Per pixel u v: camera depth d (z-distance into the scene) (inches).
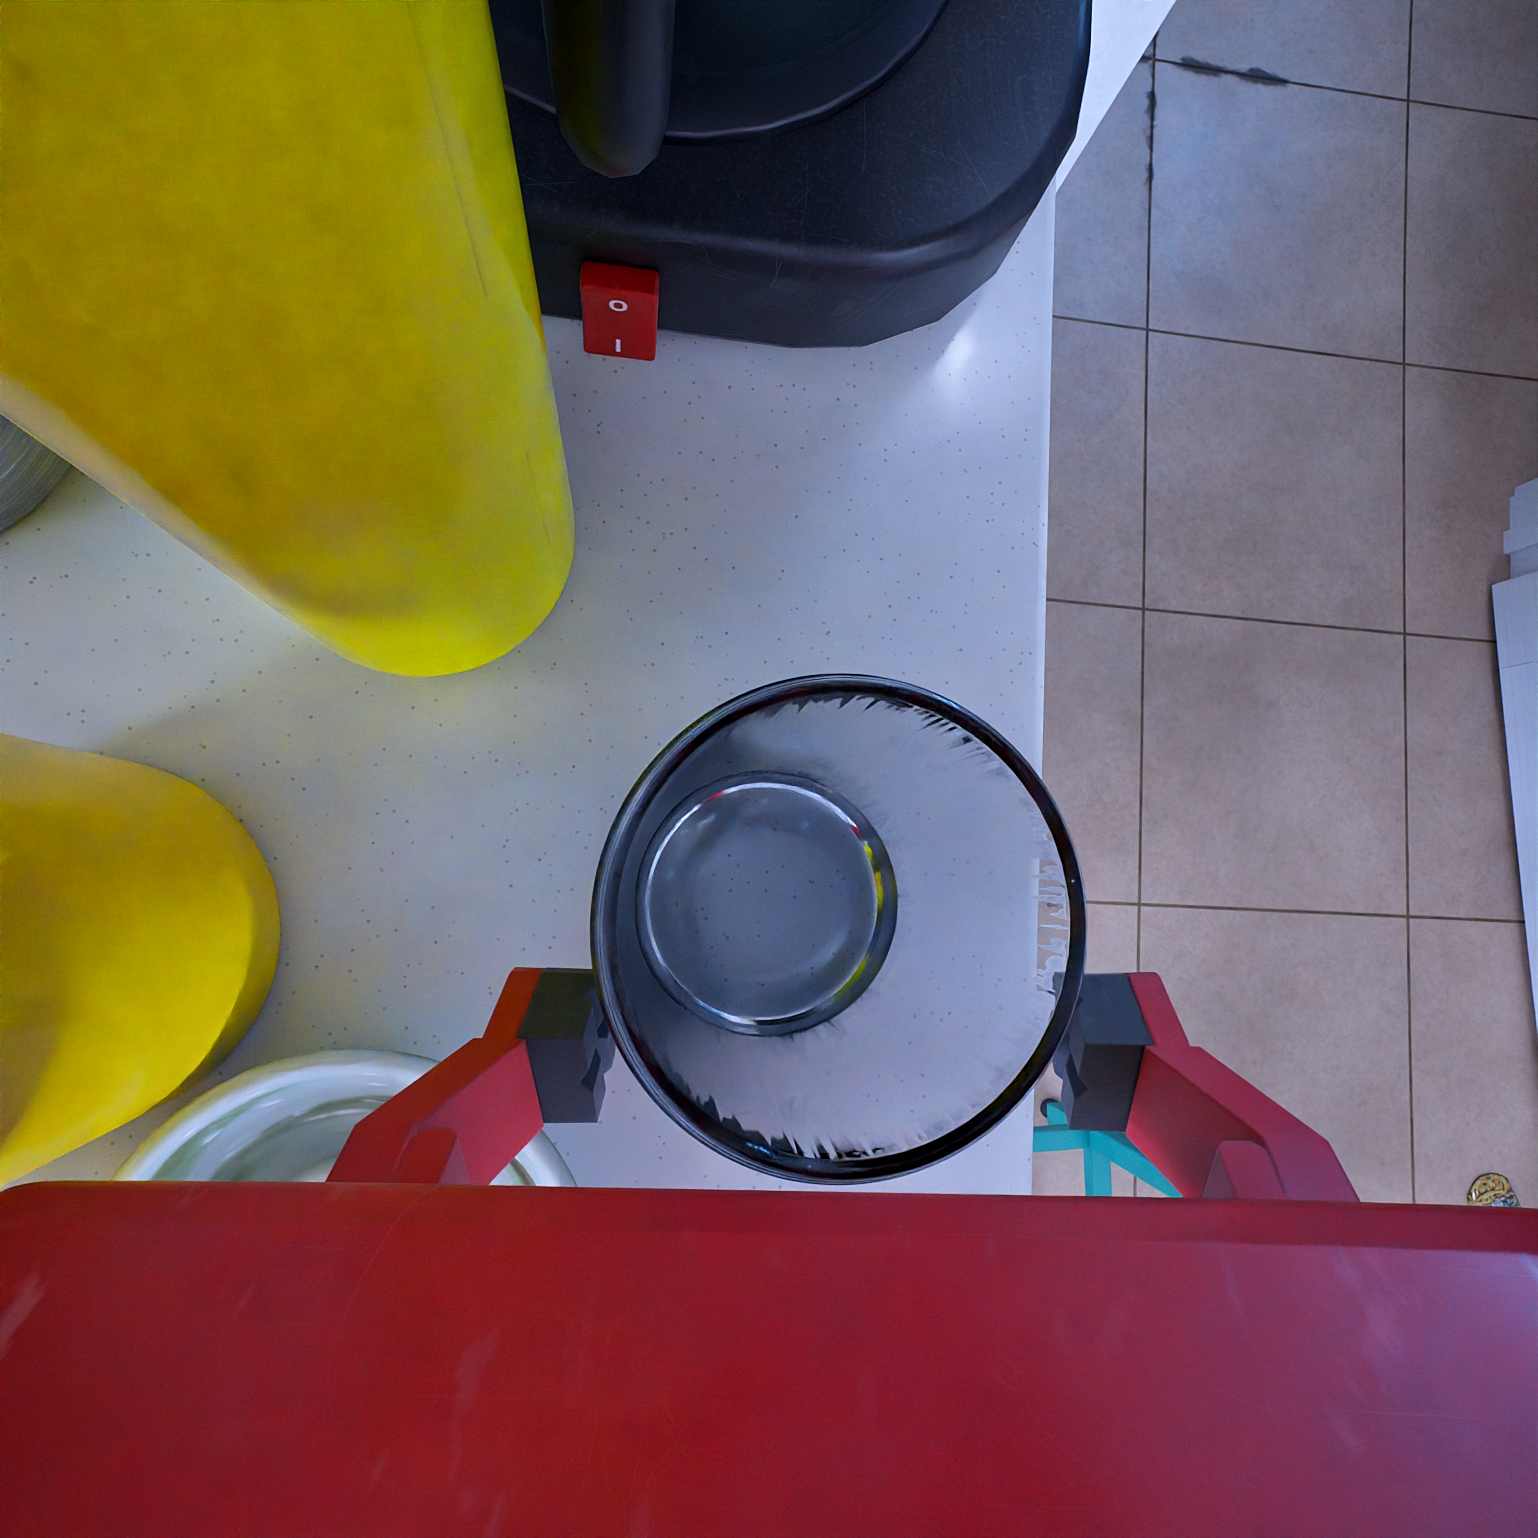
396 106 2.96
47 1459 3.38
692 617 9.17
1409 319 53.55
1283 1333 3.62
